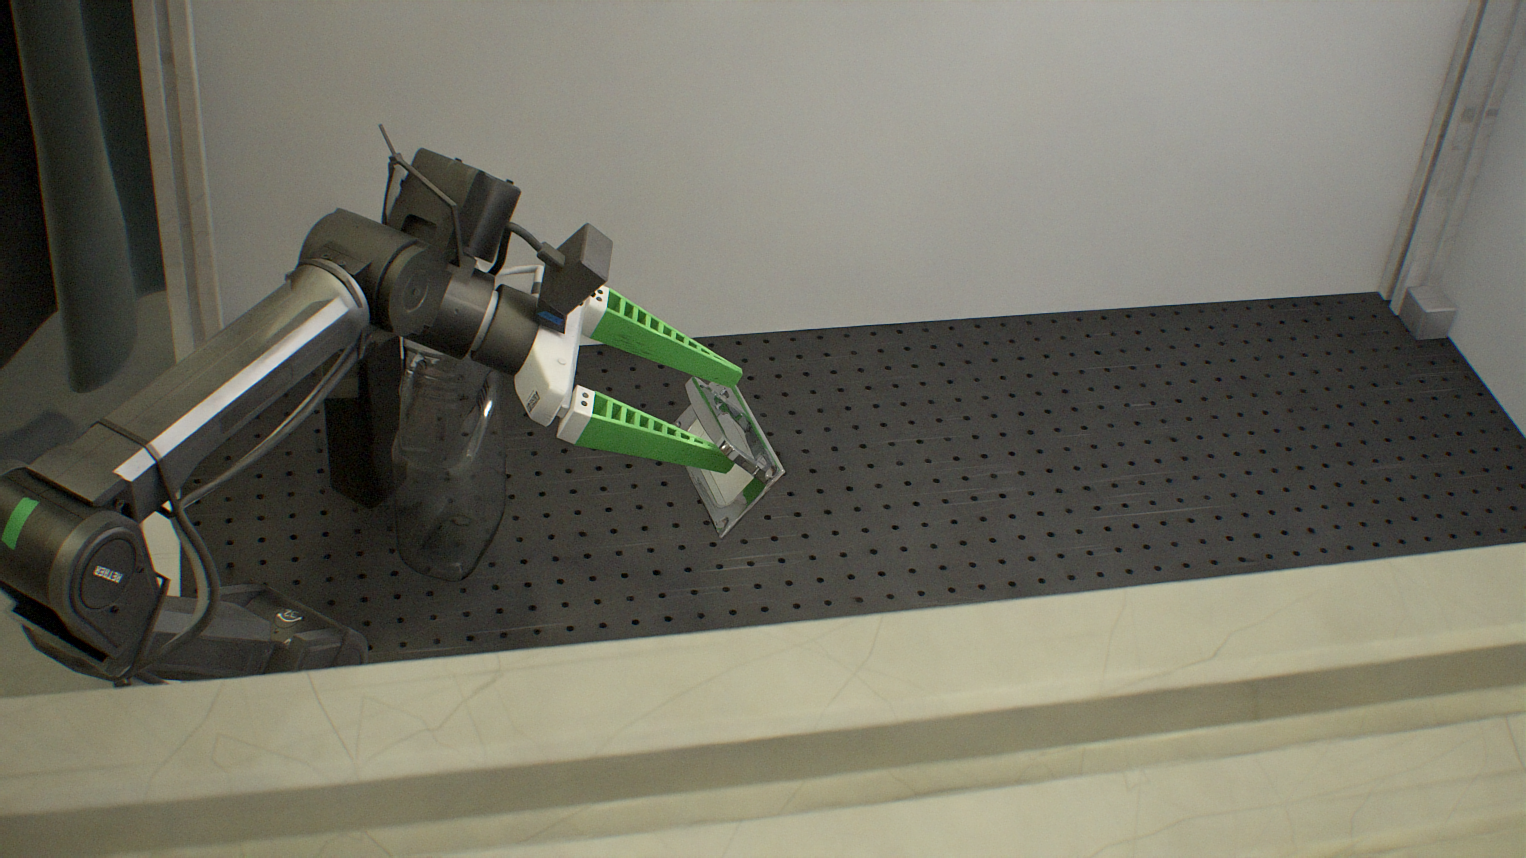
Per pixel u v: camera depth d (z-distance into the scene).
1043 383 1.755
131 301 2.518
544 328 1.266
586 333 1.331
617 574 1.527
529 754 0.190
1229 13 1.661
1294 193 1.807
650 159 1.634
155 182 1.500
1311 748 0.197
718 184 1.665
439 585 1.502
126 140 2.479
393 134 1.566
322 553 1.519
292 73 1.510
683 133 1.625
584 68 1.565
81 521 0.979
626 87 1.585
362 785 0.187
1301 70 1.716
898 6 1.589
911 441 1.678
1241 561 1.600
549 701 0.195
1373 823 0.190
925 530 1.593
